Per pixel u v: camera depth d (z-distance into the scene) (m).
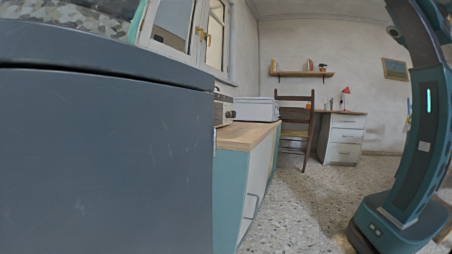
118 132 0.096
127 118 0.102
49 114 0.053
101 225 0.073
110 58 0.081
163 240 0.130
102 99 0.083
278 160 1.752
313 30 1.802
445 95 0.138
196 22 0.830
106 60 0.079
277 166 1.549
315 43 1.840
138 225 0.104
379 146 1.623
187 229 0.175
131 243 0.091
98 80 0.078
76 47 0.058
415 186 0.221
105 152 0.087
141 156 0.116
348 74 1.726
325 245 0.411
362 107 1.705
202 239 0.217
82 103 0.071
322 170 1.357
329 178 1.153
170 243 0.140
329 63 1.817
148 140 0.122
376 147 1.646
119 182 0.095
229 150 0.333
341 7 1.276
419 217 0.175
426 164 0.204
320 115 1.913
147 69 0.112
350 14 1.371
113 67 0.085
